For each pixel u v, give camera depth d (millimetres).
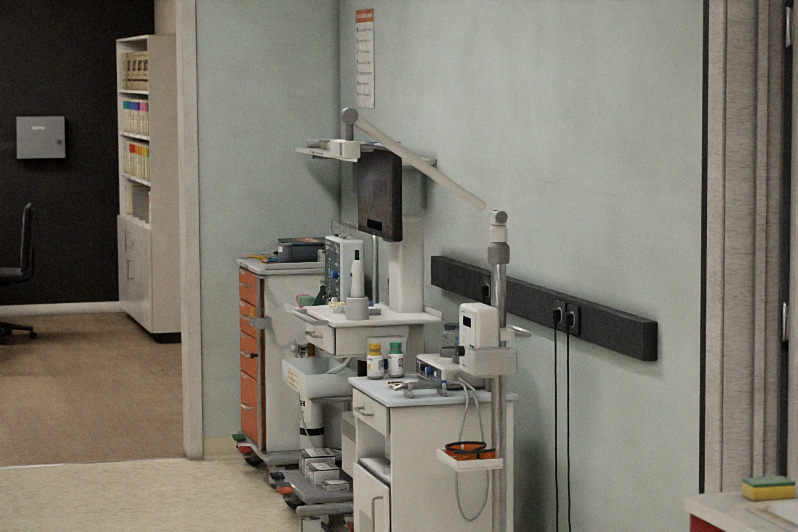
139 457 8900
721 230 4955
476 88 6897
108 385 10968
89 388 10867
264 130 8780
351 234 8725
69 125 14129
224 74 8706
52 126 14012
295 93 8802
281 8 8748
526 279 6446
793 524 3621
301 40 8787
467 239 7059
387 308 7020
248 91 8743
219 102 8712
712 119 4979
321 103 8839
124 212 14060
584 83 5874
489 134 6773
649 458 5482
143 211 13482
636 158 5501
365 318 6688
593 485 5913
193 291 8747
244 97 8741
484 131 6826
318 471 7506
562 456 6168
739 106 4929
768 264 4993
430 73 7443
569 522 5930
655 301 5403
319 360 7808
